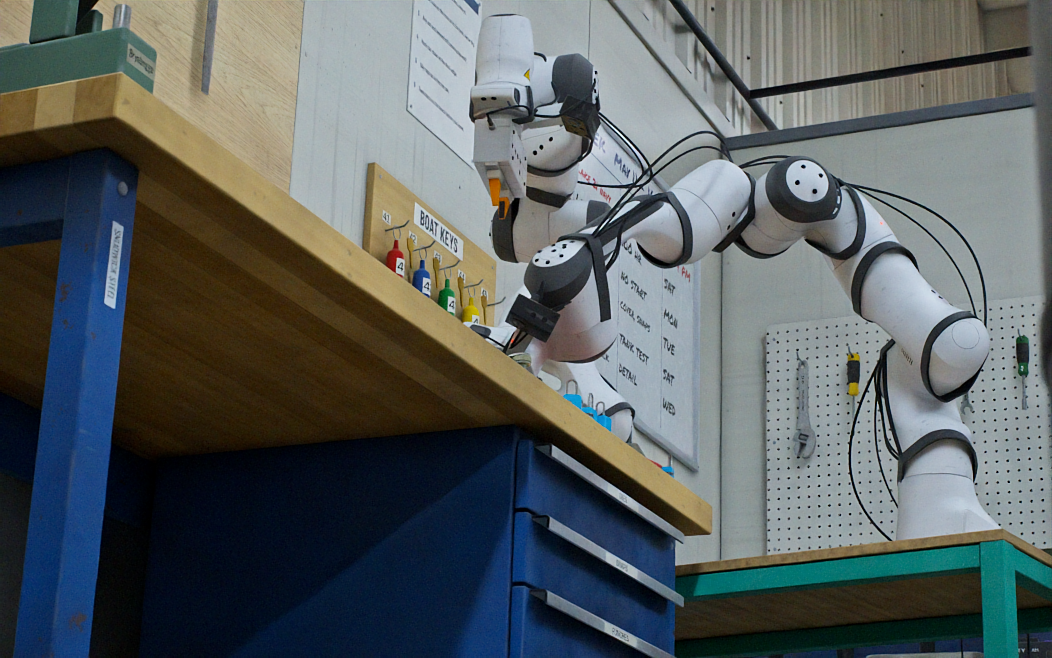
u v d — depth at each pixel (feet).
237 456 8.684
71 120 5.659
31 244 6.514
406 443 8.367
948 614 10.515
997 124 16.869
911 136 17.149
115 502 8.628
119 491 8.663
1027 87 31.969
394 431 8.356
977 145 16.882
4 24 8.611
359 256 6.806
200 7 10.059
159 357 7.550
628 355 15.185
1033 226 16.464
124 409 8.189
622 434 11.325
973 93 29.080
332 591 8.292
